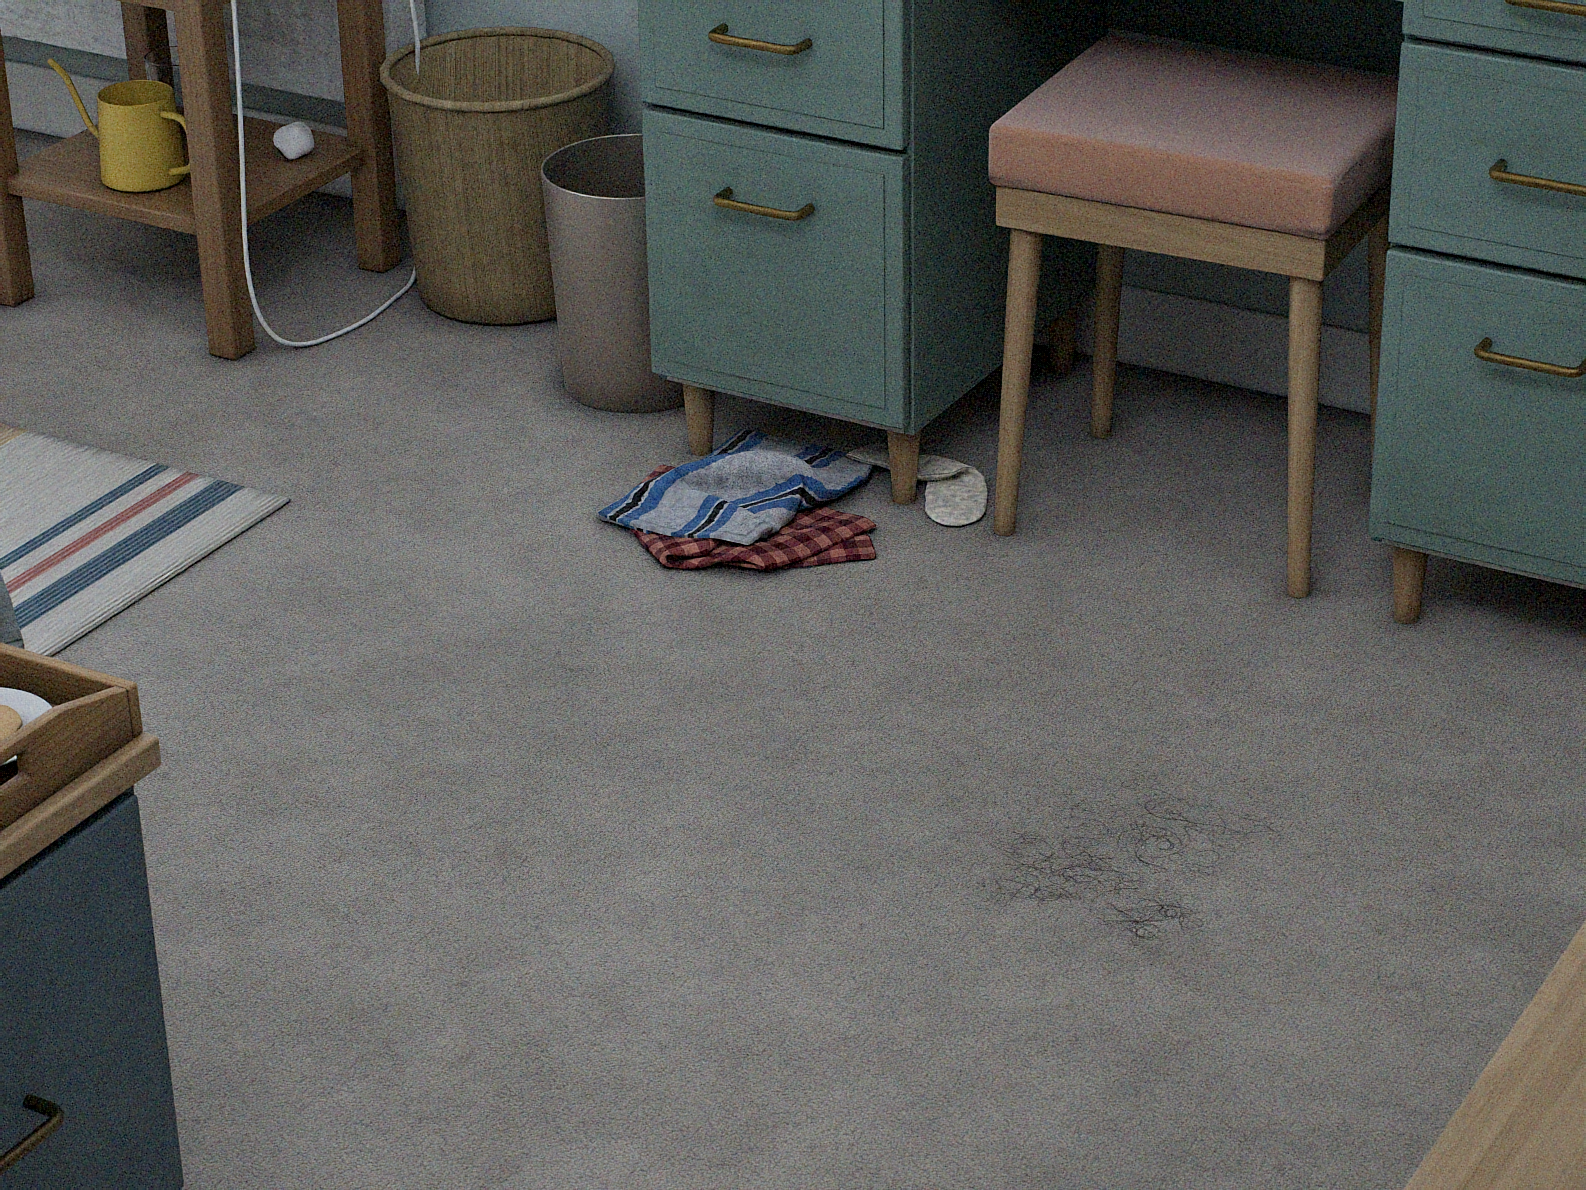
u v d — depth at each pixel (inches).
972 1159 107.30
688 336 146.23
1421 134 125.76
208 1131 109.16
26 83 185.40
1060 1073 111.12
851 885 120.89
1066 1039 112.73
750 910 119.62
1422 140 125.84
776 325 143.71
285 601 139.77
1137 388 156.16
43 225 175.08
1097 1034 112.95
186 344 162.01
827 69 137.26
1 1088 92.92
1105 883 120.76
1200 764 127.62
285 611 139.03
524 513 146.27
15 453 151.72
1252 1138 108.01
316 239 172.93
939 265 142.10
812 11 136.48
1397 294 128.98
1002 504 143.09
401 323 163.74
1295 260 132.34
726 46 139.19
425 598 139.80
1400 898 119.65
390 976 116.47
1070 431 152.38
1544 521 129.80
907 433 143.64
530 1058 112.28
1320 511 145.28
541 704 132.22
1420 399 130.25
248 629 137.77
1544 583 139.43
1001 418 141.60
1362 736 129.19
